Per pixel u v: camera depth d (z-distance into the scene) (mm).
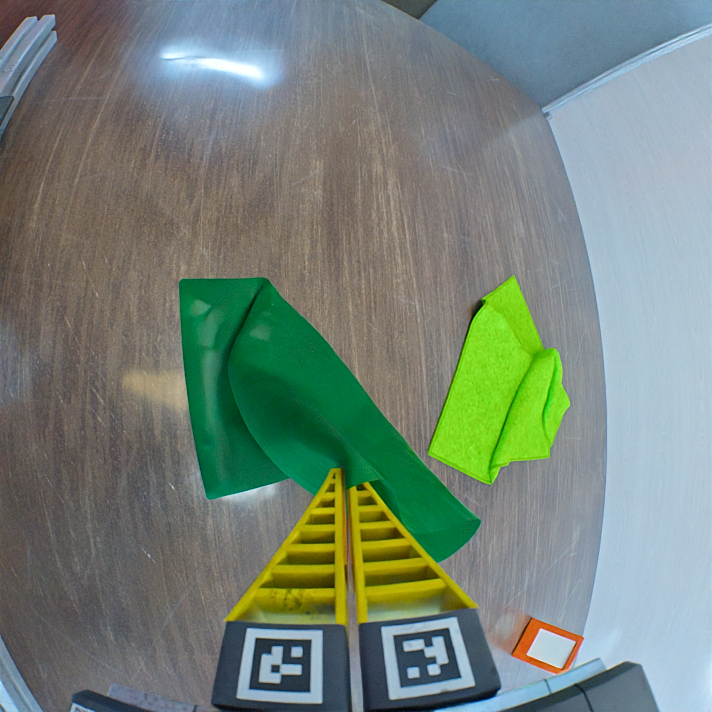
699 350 465
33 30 127
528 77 995
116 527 202
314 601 74
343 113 351
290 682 50
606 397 655
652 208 527
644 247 559
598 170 627
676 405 507
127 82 222
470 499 389
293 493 280
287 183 306
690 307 479
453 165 444
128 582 197
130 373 223
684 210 463
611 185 605
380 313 346
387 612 78
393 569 82
